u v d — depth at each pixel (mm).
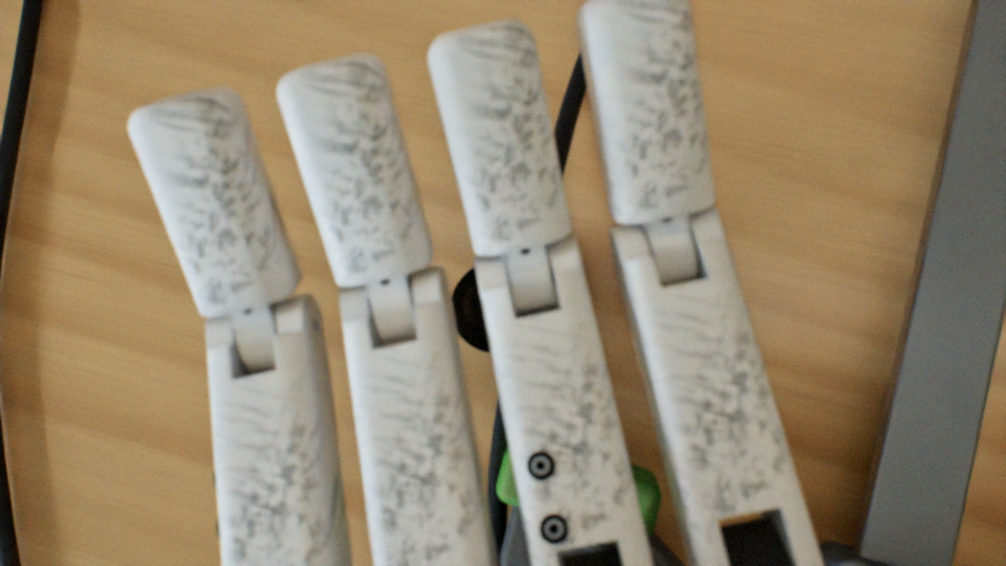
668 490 178
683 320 104
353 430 191
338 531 107
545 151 103
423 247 108
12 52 216
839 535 171
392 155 103
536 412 103
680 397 101
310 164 102
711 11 187
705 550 96
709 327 103
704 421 100
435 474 102
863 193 178
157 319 202
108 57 212
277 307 114
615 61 98
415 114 196
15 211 211
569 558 102
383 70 103
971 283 156
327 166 102
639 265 107
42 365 206
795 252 179
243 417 107
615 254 113
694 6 188
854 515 171
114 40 212
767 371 177
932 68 178
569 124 183
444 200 193
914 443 155
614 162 104
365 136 101
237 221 104
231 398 108
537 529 99
